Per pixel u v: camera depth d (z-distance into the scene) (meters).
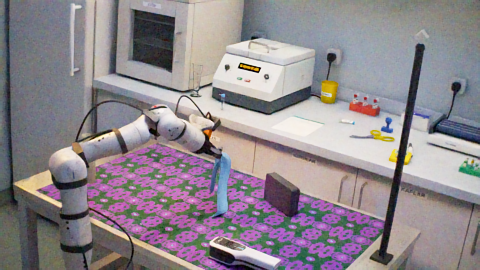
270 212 2.240
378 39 2.886
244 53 2.798
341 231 2.149
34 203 2.225
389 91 2.916
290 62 2.753
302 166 2.519
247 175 2.525
